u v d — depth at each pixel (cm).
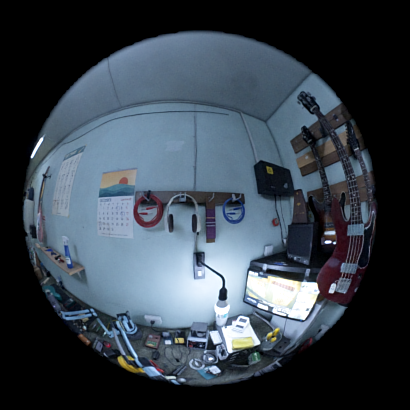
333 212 19.6
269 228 70.6
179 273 56.7
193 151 67.5
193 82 50.5
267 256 67.8
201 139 69.9
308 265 34.6
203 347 27.5
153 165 61.8
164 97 64.6
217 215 64.8
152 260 55.1
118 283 47.8
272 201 74.0
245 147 76.1
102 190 53.5
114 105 52.6
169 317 50.0
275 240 70.6
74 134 47.1
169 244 58.1
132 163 59.5
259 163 67.1
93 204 51.2
